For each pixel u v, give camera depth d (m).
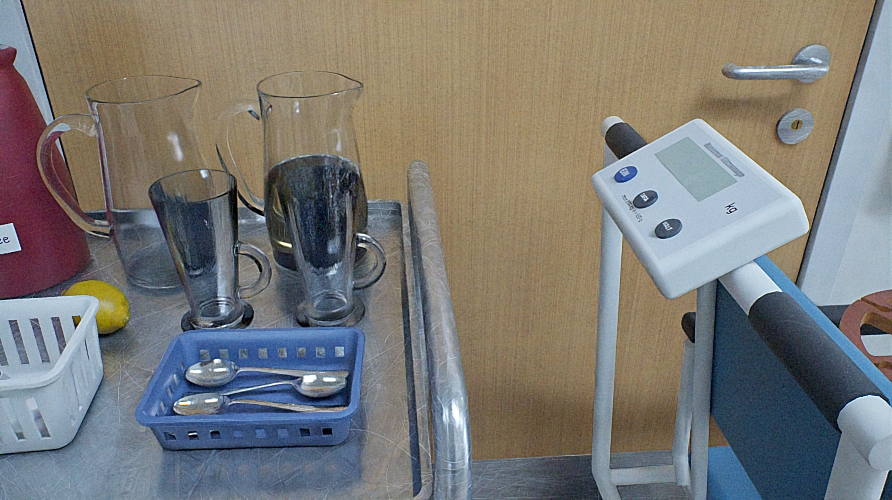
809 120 1.015
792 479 0.728
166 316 0.703
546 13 0.923
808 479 0.693
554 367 1.207
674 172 0.623
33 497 0.506
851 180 1.064
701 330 0.869
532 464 1.312
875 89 0.997
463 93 0.965
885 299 0.875
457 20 0.918
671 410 1.275
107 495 0.507
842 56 0.981
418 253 0.640
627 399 1.255
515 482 1.332
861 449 0.402
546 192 1.047
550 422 1.267
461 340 1.165
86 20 0.884
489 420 1.254
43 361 0.640
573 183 1.043
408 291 0.703
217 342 0.615
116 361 0.640
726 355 0.850
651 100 0.991
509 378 1.211
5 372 0.614
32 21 0.880
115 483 0.517
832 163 1.059
